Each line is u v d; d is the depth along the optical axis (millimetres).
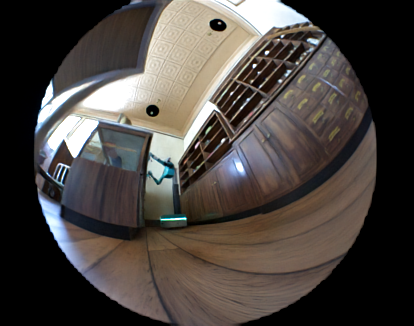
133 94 2383
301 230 106
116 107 2447
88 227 148
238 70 1583
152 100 2841
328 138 286
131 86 2117
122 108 2606
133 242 267
